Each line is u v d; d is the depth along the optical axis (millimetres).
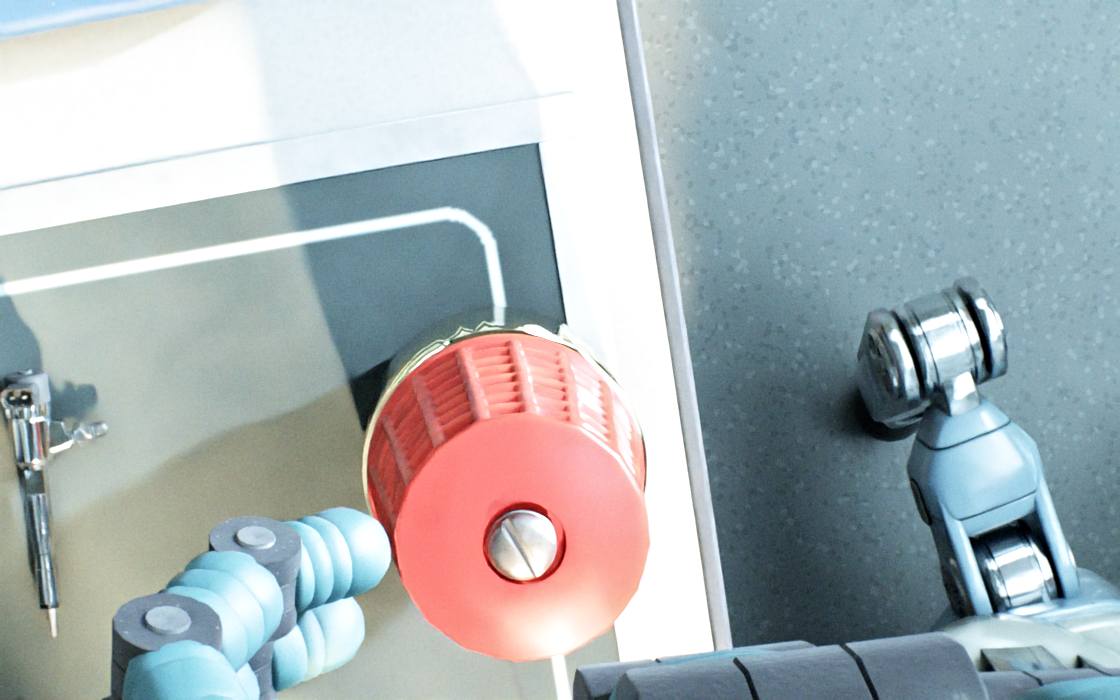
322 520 263
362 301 379
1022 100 1286
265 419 381
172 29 370
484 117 375
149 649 230
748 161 1283
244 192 375
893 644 83
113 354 378
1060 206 1298
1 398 364
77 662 386
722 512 1316
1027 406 1317
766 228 1290
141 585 385
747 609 1326
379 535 265
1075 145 1293
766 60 1274
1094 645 1029
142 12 362
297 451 383
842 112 1281
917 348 1047
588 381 327
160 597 240
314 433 382
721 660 83
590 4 374
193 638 234
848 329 1302
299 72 373
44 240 374
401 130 374
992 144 1290
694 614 392
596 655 392
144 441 381
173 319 378
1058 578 1070
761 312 1298
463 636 294
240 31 371
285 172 374
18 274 375
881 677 80
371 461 337
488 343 335
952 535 1064
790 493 1316
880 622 1333
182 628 234
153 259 376
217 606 241
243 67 372
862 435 1313
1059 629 1034
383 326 380
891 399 1094
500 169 377
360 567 262
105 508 382
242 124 373
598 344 383
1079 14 1280
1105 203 1300
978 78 1283
